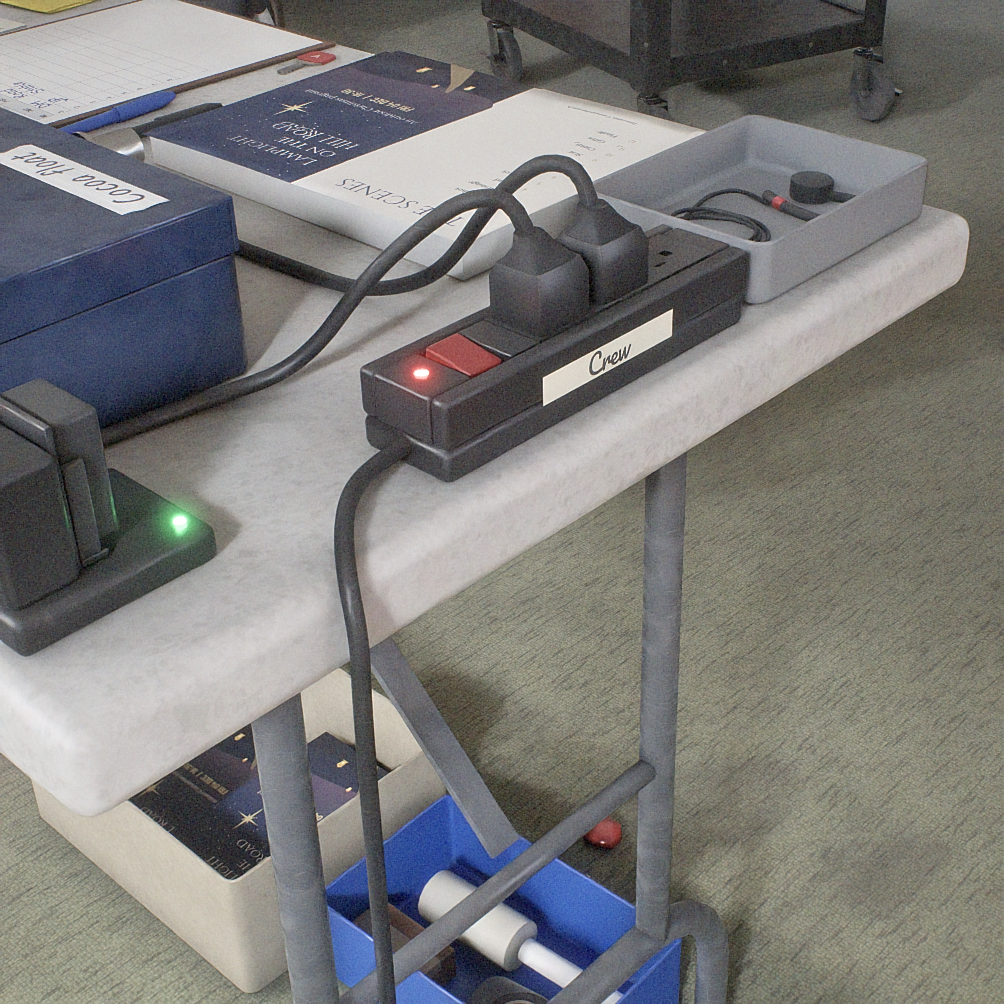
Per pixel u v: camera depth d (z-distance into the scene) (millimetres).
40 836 1539
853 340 841
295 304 820
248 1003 1359
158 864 1380
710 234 800
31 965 1402
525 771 1597
